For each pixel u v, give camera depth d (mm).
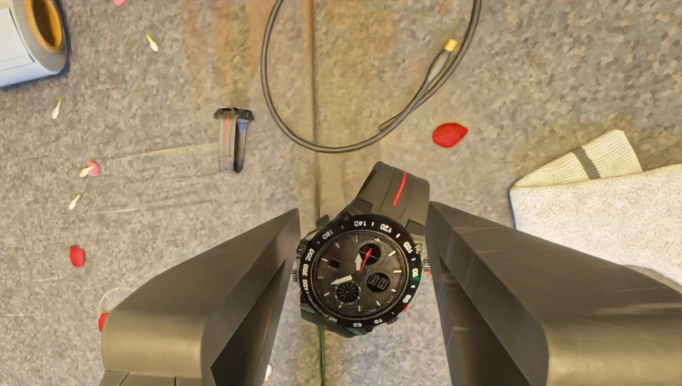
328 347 436
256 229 120
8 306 530
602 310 64
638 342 58
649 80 314
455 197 367
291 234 130
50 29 399
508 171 352
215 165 414
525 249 86
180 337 79
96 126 434
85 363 523
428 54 343
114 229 462
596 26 313
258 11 366
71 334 516
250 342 118
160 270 461
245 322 121
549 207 331
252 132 396
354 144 372
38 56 376
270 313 120
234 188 415
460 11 330
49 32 400
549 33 321
